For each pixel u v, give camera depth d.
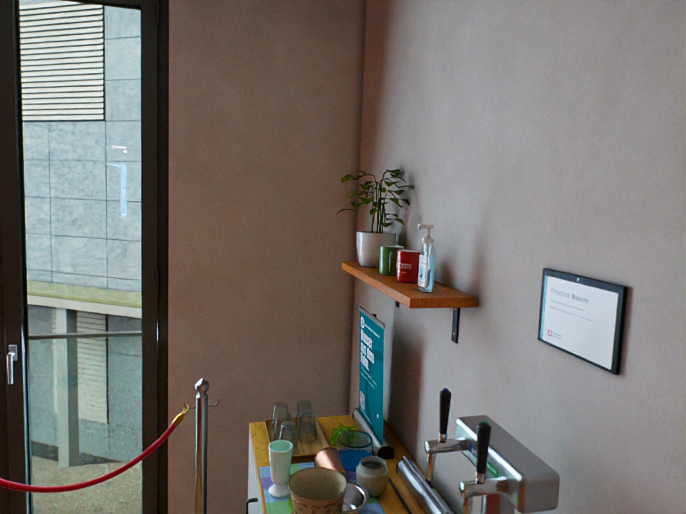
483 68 1.345
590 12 0.964
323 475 1.351
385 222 2.095
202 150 2.296
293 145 2.399
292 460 1.730
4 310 2.171
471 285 1.394
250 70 2.311
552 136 1.068
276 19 2.316
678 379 0.774
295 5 2.331
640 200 0.846
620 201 0.888
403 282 1.547
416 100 1.788
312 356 2.539
